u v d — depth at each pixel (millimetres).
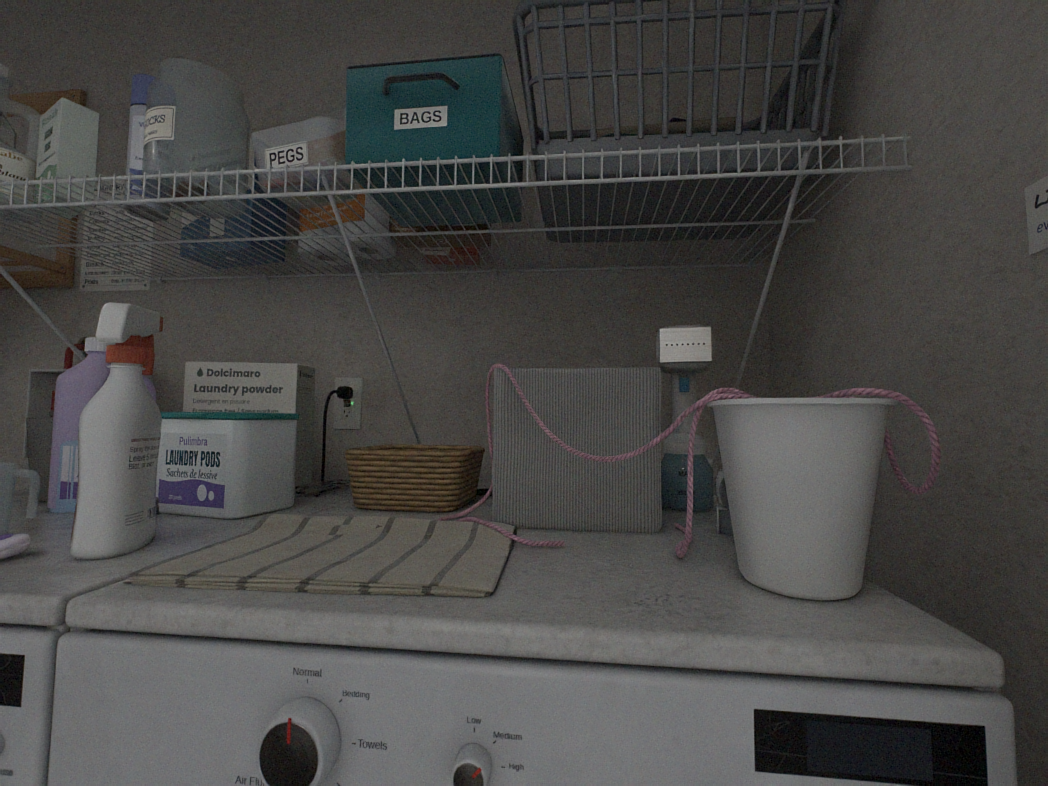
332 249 1050
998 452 485
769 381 1076
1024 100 457
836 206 796
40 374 1204
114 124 1306
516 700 329
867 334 709
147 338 564
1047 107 434
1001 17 482
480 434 1140
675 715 317
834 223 803
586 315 1131
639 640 327
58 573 436
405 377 1170
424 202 807
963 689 309
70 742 363
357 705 341
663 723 318
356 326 1192
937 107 569
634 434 627
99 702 363
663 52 690
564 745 324
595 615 355
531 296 1148
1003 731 296
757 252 1097
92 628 374
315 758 321
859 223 730
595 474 623
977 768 296
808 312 895
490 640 338
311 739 322
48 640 372
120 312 503
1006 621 475
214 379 917
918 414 368
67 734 364
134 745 357
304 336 1205
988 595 496
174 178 707
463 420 1147
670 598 391
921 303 595
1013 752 295
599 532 619
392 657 344
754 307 1090
